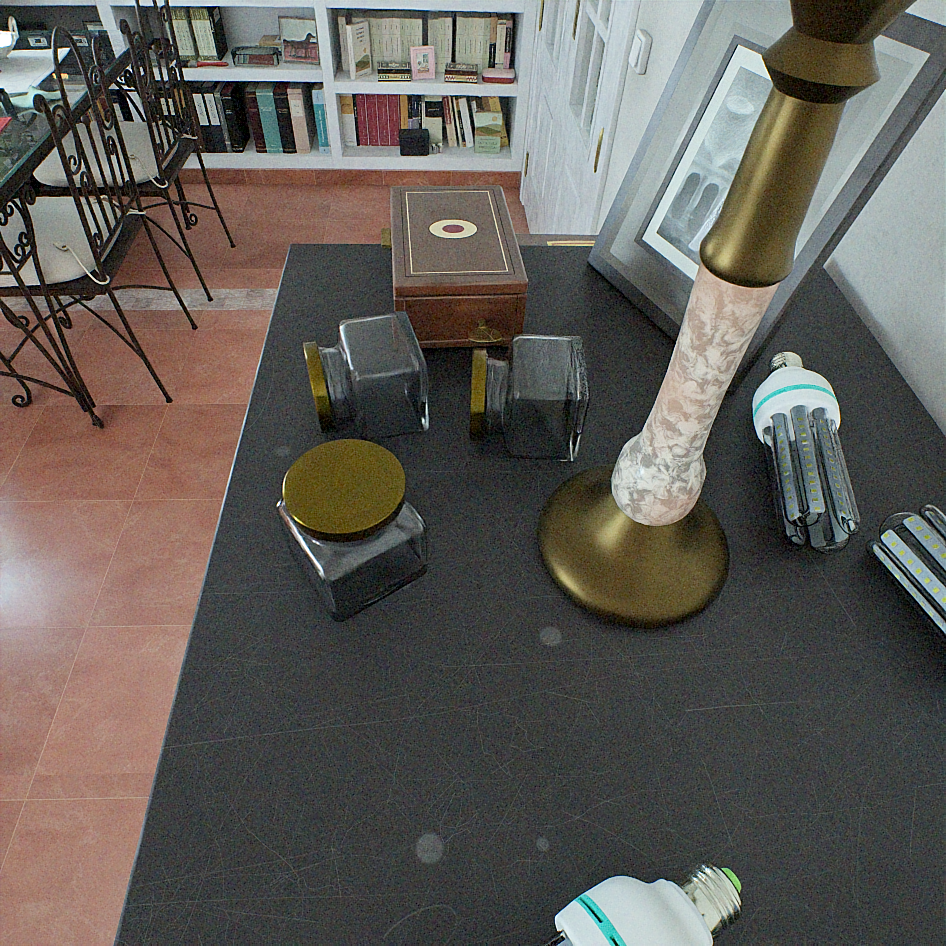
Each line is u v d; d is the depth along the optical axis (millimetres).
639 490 365
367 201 3008
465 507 456
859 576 429
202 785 331
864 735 360
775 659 388
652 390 543
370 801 329
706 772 344
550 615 403
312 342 464
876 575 430
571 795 335
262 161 3014
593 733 356
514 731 355
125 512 1800
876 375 568
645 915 253
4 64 2002
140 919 292
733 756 350
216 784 332
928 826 329
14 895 1204
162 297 2464
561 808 330
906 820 331
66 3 2494
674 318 578
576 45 1871
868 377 566
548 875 310
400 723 356
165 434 1999
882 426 525
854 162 435
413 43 2799
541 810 329
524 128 2955
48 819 1292
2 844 1259
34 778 1341
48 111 1422
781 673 383
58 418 2028
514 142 3002
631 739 355
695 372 305
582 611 405
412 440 496
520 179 3066
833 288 657
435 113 3007
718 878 272
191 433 2005
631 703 368
